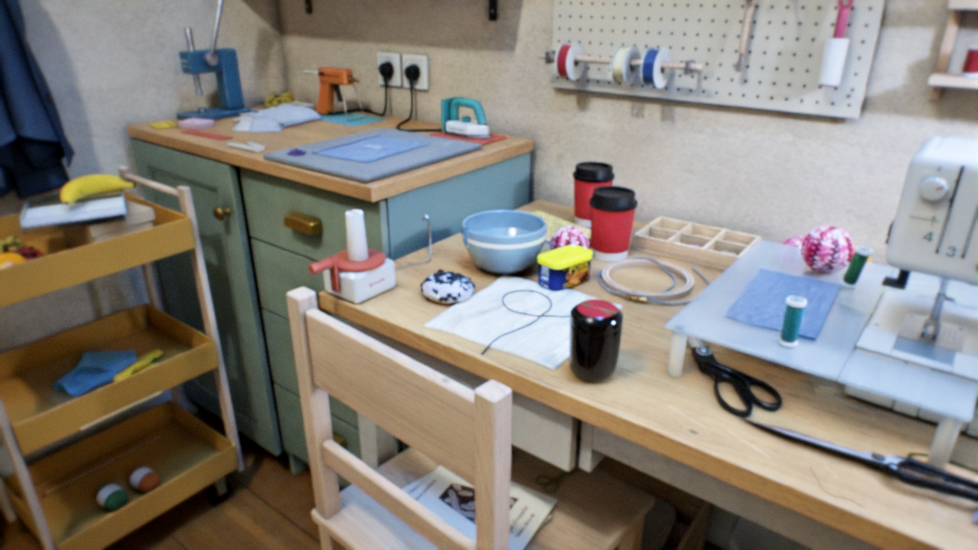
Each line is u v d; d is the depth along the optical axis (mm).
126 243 1293
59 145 1464
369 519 1026
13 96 1343
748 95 1181
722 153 1262
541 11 1402
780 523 724
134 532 1589
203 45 1783
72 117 1575
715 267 1162
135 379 1379
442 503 1042
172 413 1821
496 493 706
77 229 1346
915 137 1061
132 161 1711
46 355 1523
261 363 1604
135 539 1569
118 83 1637
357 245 1031
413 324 970
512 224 1205
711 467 708
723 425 747
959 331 796
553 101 1456
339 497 1031
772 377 839
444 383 719
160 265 1781
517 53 1473
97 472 1630
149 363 1528
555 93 1446
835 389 814
